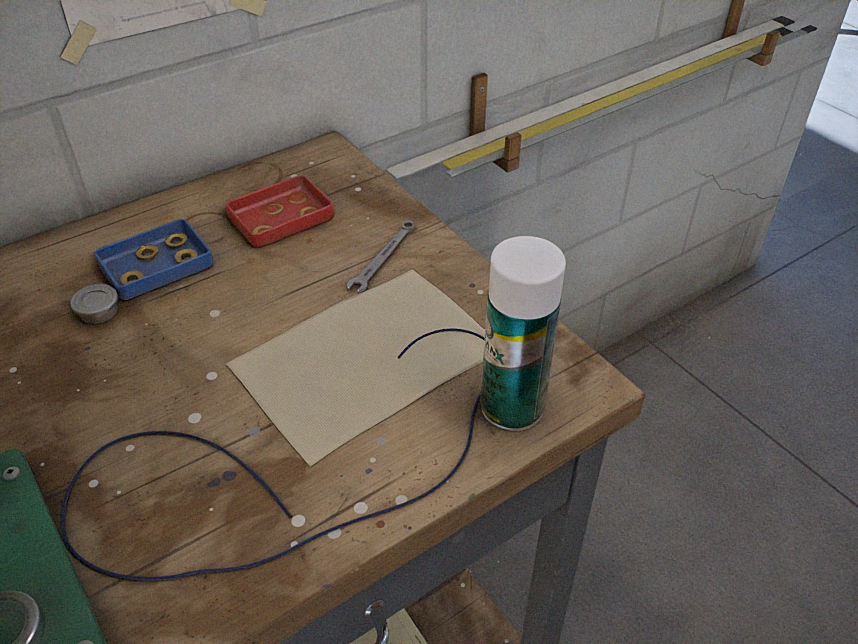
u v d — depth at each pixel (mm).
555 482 870
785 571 1618
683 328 2102
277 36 1037
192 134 1047
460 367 841
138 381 829
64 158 969
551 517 978
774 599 1576
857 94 2953
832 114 2855
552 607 1095
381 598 788
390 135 1239
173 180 1069
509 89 1330
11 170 941
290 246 984
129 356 854
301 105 1117
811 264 2283
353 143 1207
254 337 874
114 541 700
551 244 689
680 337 2079
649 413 1902
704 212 1942
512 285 662
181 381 829
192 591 667
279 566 683
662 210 1825
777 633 1529
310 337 872
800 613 1557
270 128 1109
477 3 1192
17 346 864
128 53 942
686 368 2003
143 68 961
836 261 2292
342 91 1142
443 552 809
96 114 960
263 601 661
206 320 892
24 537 680
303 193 1051
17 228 984
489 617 1334
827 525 1692
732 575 1611
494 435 781
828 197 2508
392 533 705
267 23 1019
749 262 2249
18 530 685
